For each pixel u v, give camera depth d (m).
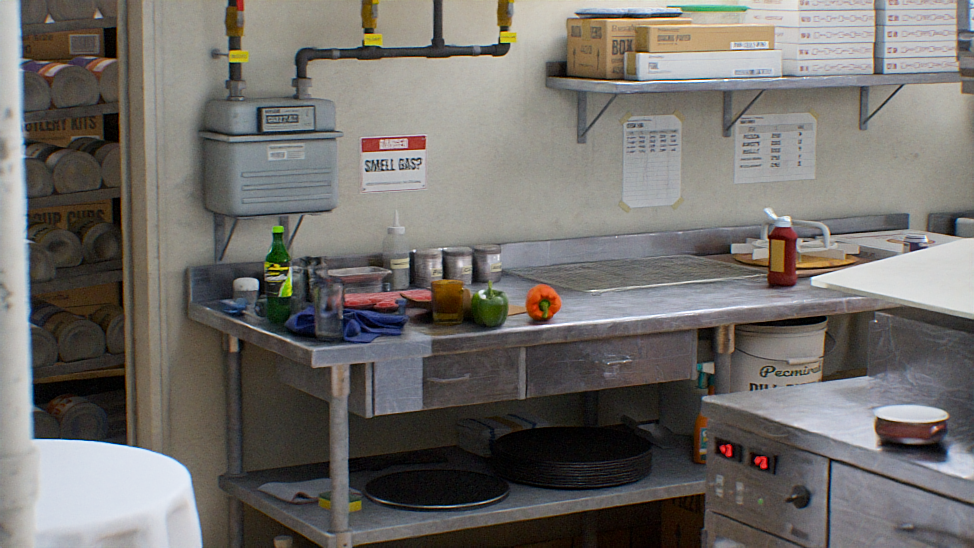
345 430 4.753
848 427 3.808
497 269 5.579
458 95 5.597
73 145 6.900
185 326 5.293
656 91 5.480
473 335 4.823
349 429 5.568
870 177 6.345
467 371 4.880
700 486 5.279
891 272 4.339
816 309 5.319
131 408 5.352
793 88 5.778
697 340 5.716
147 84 5.142
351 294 5.202
